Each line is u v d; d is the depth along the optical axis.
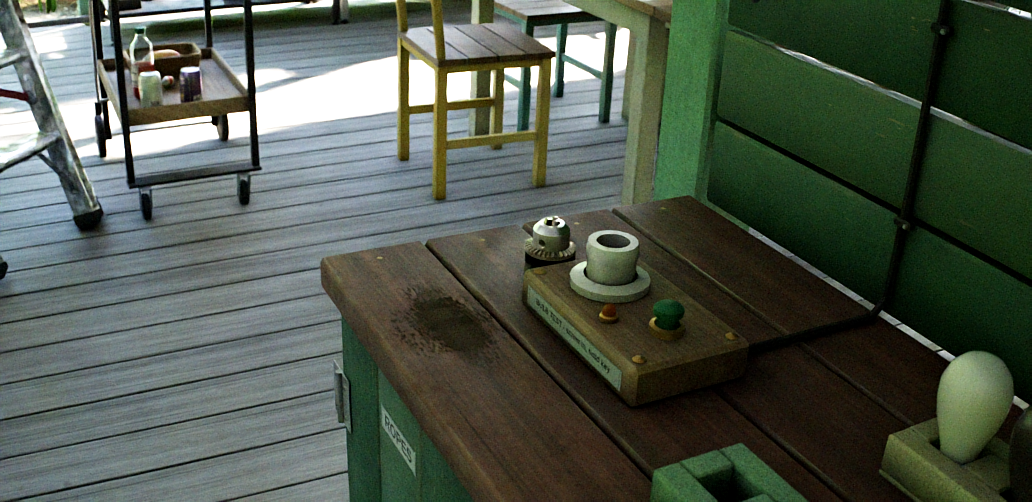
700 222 1.100
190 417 2.189
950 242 0.853
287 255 2.908
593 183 3.492
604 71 3.981
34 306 2.573
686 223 1.096
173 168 3.454
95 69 3.330
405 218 3.169
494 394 0.792
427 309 0.905
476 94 3.733
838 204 0.962
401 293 0.929
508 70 4.663
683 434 0.755
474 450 0.727
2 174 3.351
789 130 1.007
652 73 2.767
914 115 0.861
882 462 0.714
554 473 0.708
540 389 0.801
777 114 1.019
